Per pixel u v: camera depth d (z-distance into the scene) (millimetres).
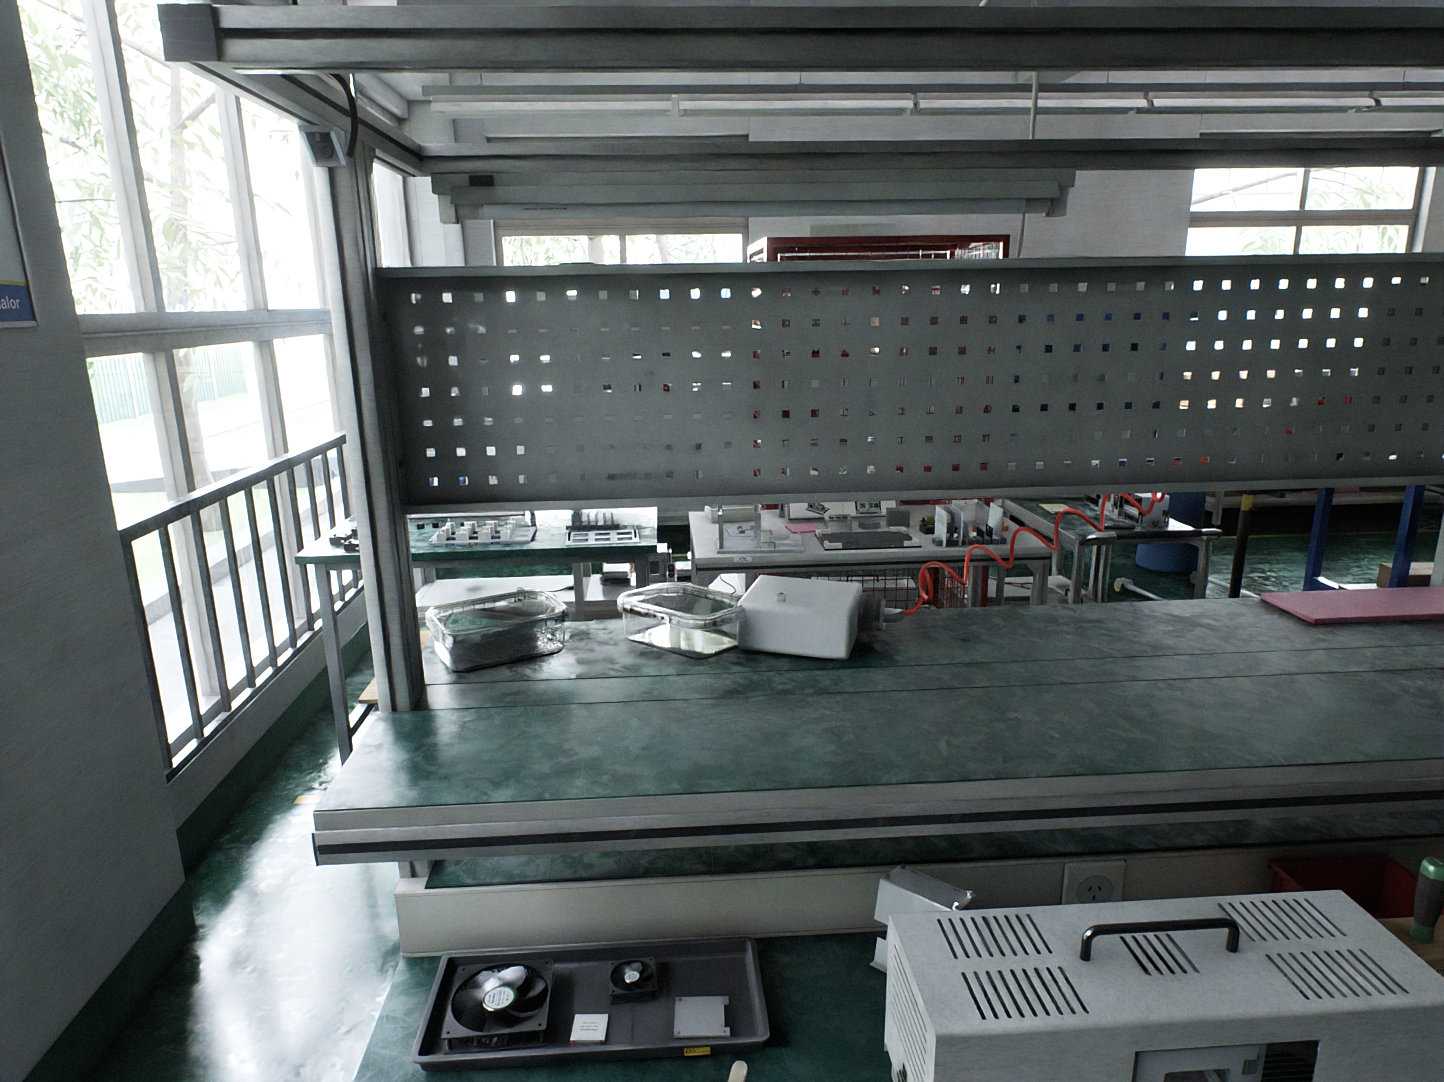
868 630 1387
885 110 4913
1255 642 1357
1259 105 4900
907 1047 923
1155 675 1246
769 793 974
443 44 717
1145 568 5654
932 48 740
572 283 1130
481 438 1172
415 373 1146
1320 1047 848
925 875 1222
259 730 3301
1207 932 942
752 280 1142
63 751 2004
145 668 2512
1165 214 6626
